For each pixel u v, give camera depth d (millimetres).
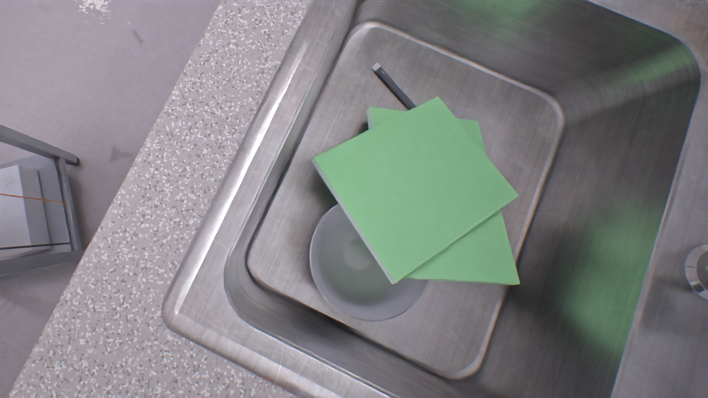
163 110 406
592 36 466
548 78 557
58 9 1421
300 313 495
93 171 1314
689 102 414
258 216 499
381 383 372
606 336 385
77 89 1366
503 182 520
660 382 357
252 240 547
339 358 387
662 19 421
